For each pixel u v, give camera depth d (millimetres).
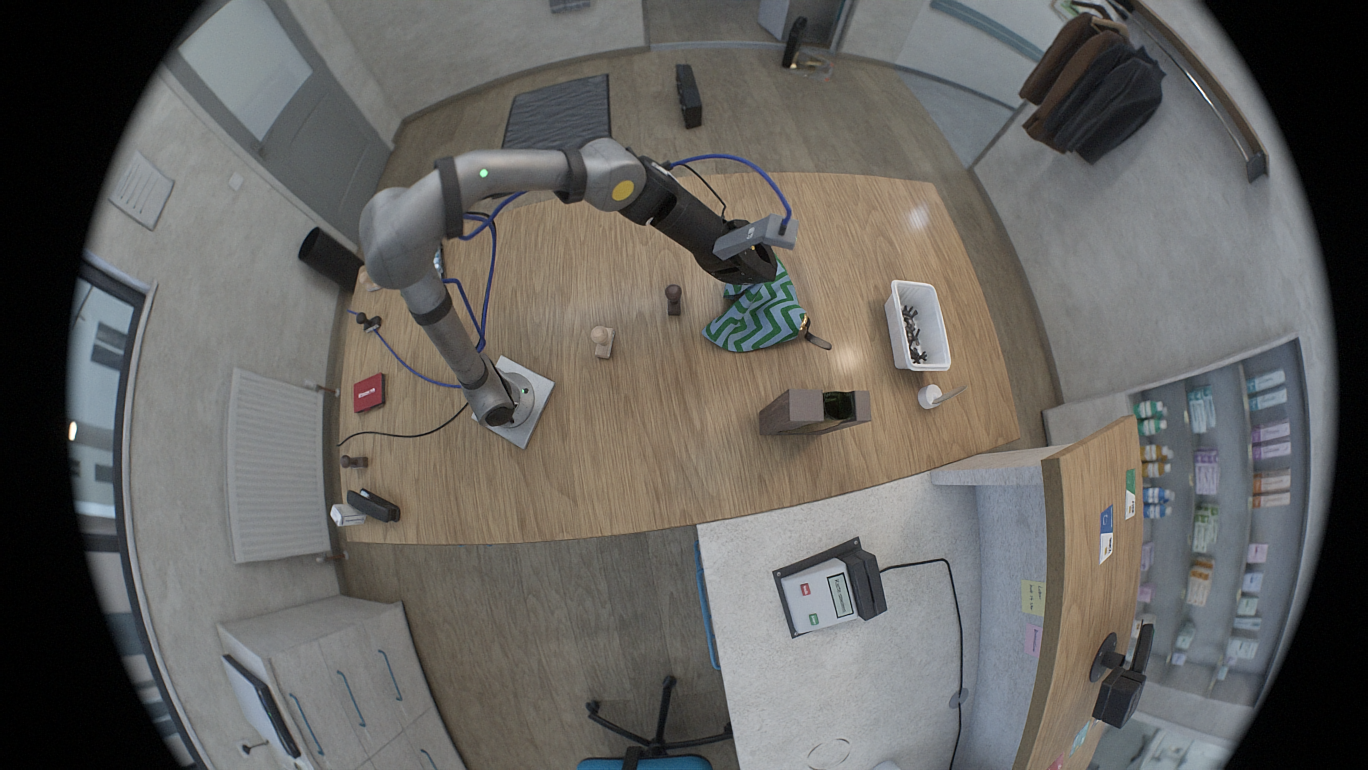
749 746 529
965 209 1707
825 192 769
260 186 626
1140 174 576
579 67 1833
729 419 657
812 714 548
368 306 672
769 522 625
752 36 1988
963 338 713
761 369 677
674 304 671
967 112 1988
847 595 547
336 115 1003
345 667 646
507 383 572
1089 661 258
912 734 529
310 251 1072
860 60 1992
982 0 1052
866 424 665
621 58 1859
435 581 1213
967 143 1872
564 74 1814
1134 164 586
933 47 1699
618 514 617
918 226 768
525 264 701
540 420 642
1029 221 1429
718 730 1148
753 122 1732
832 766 515
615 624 1235
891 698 554
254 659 289
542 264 702
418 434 623
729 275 530
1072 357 1340
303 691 403
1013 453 529
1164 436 731
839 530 626
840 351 691
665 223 417
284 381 983
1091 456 322
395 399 634
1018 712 387
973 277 750
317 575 972
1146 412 772
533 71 1804
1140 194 625
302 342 1114
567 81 1791
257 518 662
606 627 1230
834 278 721
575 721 1126
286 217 872
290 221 909
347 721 509
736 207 745
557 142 1651
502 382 576
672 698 1177
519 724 1097
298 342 1084
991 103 2107
